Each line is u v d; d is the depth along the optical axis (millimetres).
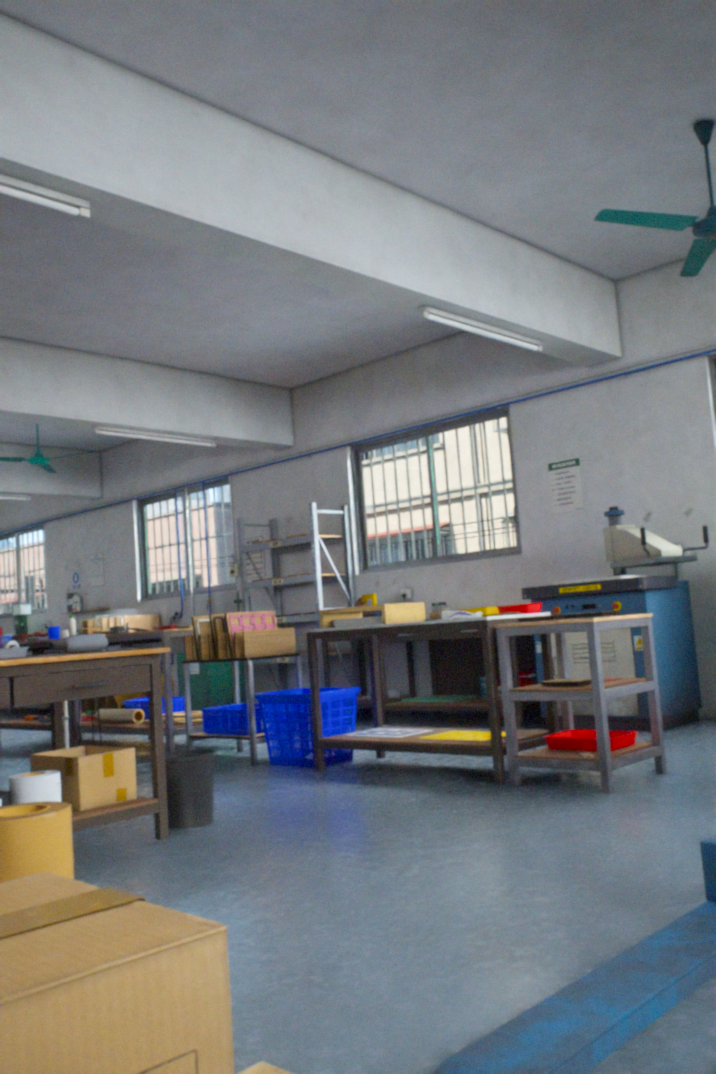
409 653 8154
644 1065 1625
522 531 7470
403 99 4351
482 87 4300
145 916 601
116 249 5773
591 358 6879
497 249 5869
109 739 7871
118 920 597
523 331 6105
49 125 3664
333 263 4755
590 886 2696
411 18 3775
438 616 7762
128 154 3919
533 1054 1508
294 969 2203
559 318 6320
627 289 6896
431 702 7306
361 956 2258
